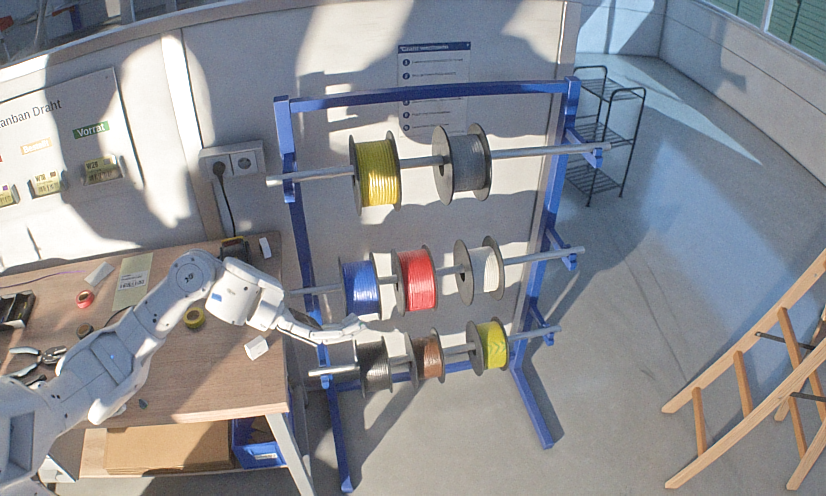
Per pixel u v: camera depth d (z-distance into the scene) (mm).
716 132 4314
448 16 1271
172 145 1310
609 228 3037
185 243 1529
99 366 724
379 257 1759
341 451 1855
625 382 2147
